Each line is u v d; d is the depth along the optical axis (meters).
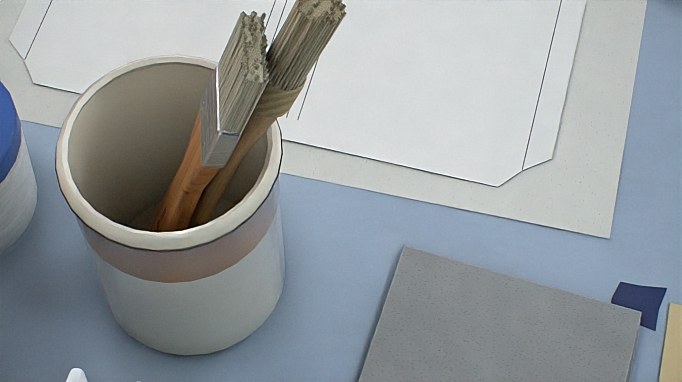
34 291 0.796
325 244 0.810
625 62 0.872
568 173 0.832
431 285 0.791
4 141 0.750
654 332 0.781
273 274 0.753
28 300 0.793
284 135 0.846
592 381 0.762
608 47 0.878
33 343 0.780
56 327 0.785
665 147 0.842
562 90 0.861
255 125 0.658
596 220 0.816
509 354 0.770
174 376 0.770
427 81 0.865
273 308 0.782
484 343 0.774
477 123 0.849
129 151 0.755
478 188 0.827
